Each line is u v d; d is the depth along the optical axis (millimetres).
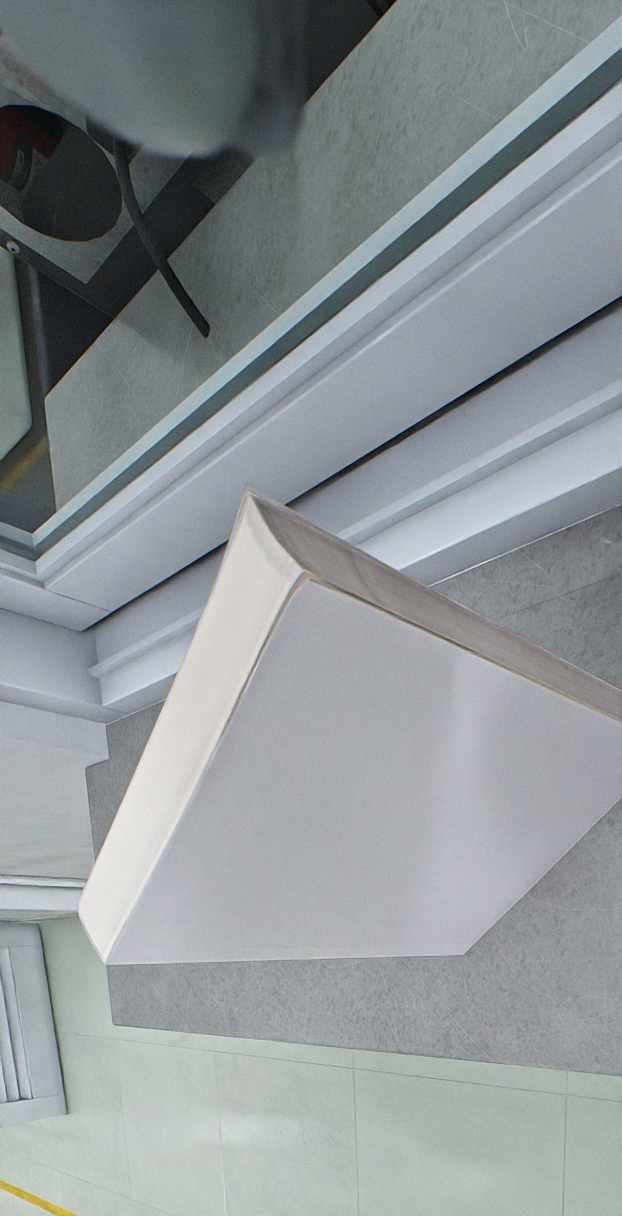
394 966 404
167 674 455
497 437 291
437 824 257
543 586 311
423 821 251
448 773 234
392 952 330
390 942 321
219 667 175
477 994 371
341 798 220
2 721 496
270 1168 2185
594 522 293
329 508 351
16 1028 2853
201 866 216
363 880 265
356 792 221
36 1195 3402
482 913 340
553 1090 1504
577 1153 1494
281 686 174
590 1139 1469
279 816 213
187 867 213
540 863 322
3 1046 2829
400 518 324
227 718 177
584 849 320
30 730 509
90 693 501
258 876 233
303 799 212
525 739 238
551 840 308
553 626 311
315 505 356
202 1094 2351
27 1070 2890
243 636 168
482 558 324
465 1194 1709
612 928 319
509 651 222
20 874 1310
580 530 297
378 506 333
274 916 259
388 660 183
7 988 2821
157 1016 572
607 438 265
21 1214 3568
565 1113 1496
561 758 258
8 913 2431
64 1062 2959
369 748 207
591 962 328
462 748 227
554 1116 1514
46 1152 3239
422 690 197
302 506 361
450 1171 1726
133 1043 2576
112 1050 2683
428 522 318
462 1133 1681
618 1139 1429
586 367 265
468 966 372
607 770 281
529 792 267
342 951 306
